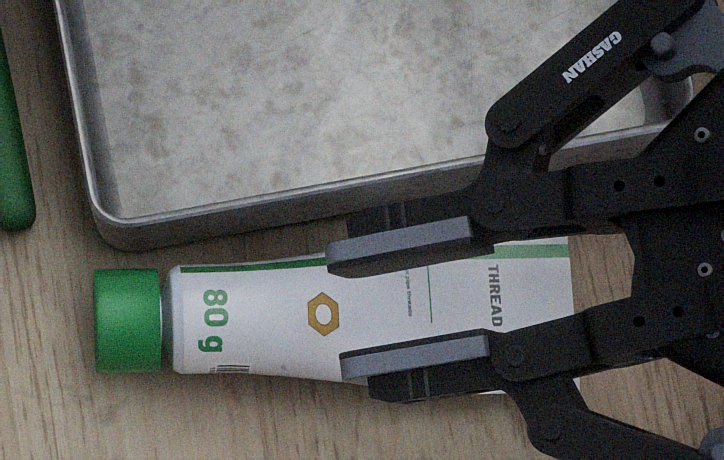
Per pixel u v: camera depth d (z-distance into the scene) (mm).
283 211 581
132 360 565
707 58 426
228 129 603
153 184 600
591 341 424
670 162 416
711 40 425
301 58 608
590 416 427
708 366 419
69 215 601
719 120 418
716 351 418
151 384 590
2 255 598
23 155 593
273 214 582
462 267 588
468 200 443
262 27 610
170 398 589
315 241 599
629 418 589
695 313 413
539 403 436
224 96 605
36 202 601
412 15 611
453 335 440
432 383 446
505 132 435
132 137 603
